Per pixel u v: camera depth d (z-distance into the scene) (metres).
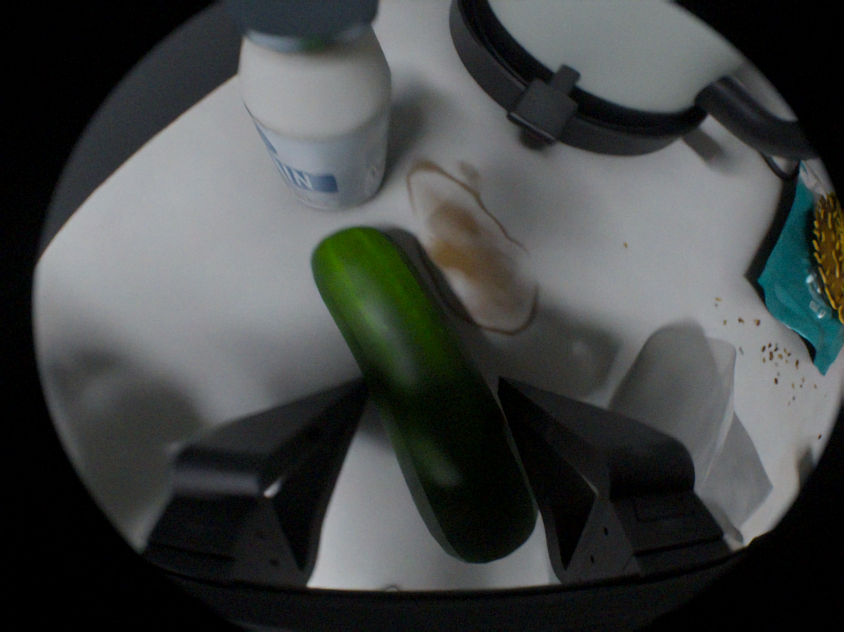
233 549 0.053
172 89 0.195
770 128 0.138
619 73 0.148
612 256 0.193
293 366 0.155
